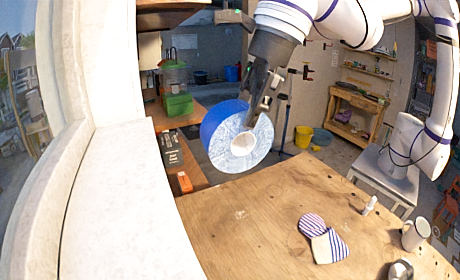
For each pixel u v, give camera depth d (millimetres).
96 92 282
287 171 618
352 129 2384
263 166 2071
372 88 2126
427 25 969
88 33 225
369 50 1849
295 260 313
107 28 241
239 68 6807
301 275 275
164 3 333
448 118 233
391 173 562
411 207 391
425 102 2102
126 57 285
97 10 213
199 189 702
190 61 6264
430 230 174
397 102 1751
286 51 249
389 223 329
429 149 330
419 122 444
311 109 2545
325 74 2392
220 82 6724
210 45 6327
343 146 2421
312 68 2203
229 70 6549
